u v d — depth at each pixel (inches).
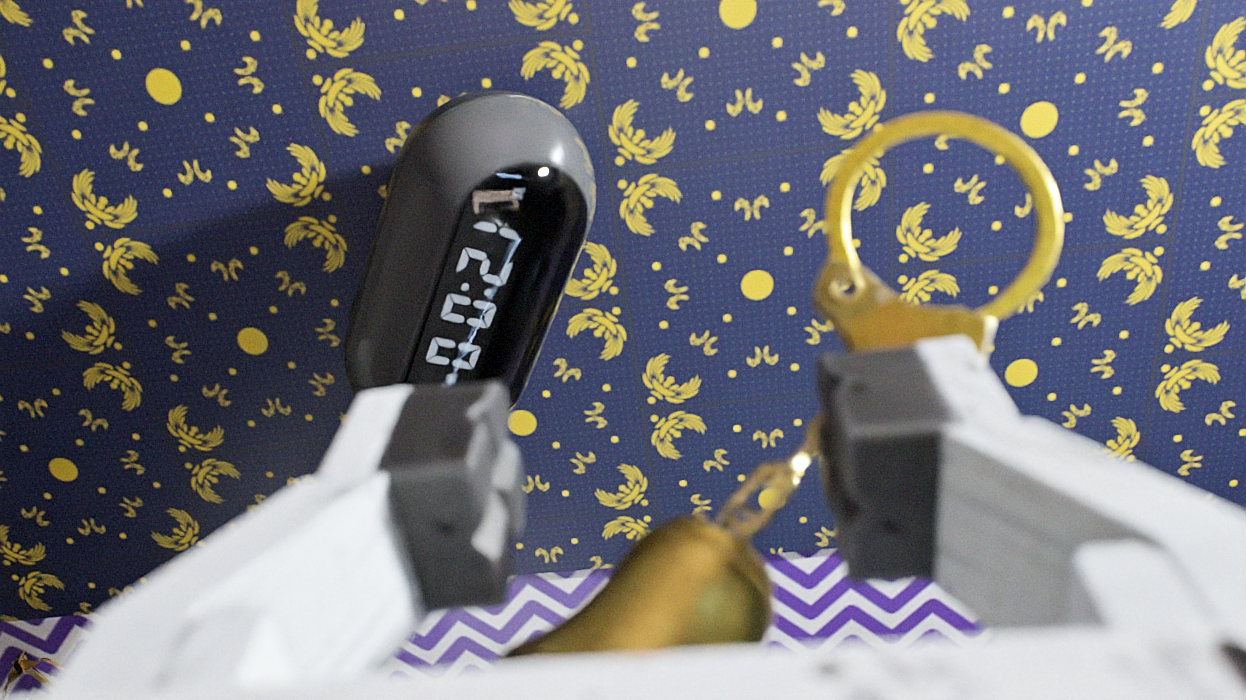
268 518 3.12
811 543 17.58
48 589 18.65
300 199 14.82
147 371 16.33
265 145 14.44
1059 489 2.74
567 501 17.32
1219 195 14.35
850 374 3.49
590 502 17.31
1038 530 2.87
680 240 14.93
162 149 14.52
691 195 14.59
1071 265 14.93
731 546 3.72
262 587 2.92
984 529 3.10
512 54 13.71
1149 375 15.77
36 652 19.57
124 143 14.50
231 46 13.79
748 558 3.73
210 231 15.11
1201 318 15.28
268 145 14.44
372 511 3.28
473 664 19.39
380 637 3.42
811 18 13.36
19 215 15.09
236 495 17.48
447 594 3.59
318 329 15.85
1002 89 13.73
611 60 13.71
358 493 3.21
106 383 16.46
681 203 14.66
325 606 3.16
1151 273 14.95
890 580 3.48
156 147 14.51
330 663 3.23
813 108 13.93
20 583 18.60
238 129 14.34
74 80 14.09
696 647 3.48
